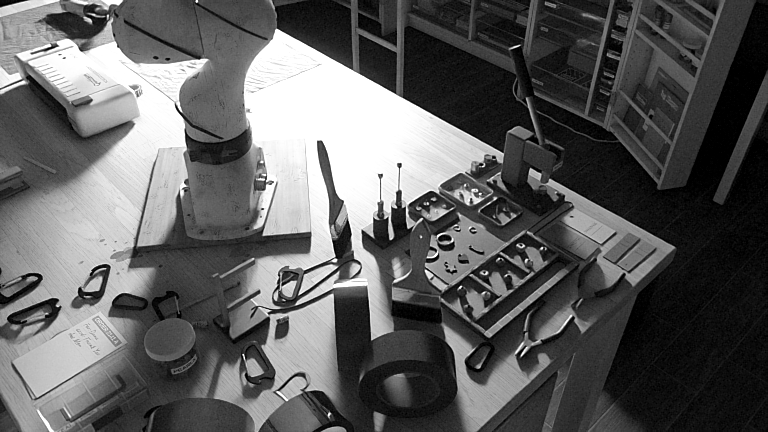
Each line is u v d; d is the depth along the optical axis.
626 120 2.909
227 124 1.138
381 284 1.106
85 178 1.323
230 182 1.160
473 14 3.521
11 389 0.946
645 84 2.828
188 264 1.140
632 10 2.783
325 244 1.180
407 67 3.564
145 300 1.068
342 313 0.894
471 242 1.183
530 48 3.096
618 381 2.034
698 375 2.053
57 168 1.348
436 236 1.195
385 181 1.321
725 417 1.940
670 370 2.066
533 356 0.995
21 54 1.566
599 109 2.988
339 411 0.820
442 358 0.850
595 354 1.335
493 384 0.957
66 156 1.380
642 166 2.741
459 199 1.260
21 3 1.975
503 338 1.021
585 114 3.034
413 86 3.407
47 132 1.449
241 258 1.152
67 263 1.140
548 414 1.945
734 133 2.848
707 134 2.944
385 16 3.782
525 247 1.171
